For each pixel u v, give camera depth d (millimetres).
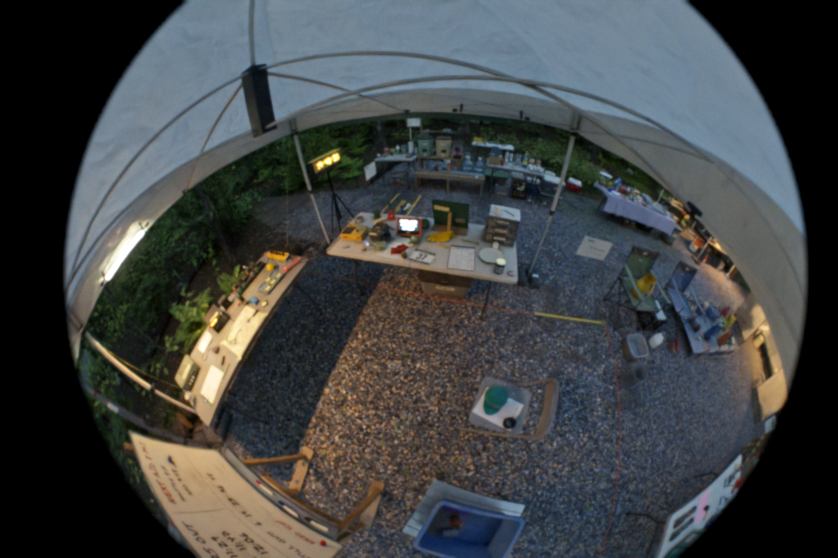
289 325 2141
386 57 882
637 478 735
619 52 206
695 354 1367
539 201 4323
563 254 3012
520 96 1267
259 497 365
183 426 751
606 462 1011
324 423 1440
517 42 644
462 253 1861
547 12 239
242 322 1307
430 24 581
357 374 1812
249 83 303
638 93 324
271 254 1784
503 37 628
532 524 760
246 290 1559
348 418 1500
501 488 1067
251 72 275
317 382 1714
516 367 1846
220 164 1091
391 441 1392
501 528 568
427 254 1861
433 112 1566
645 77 214
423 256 1842
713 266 2914
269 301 1480
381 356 1952
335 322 2210
